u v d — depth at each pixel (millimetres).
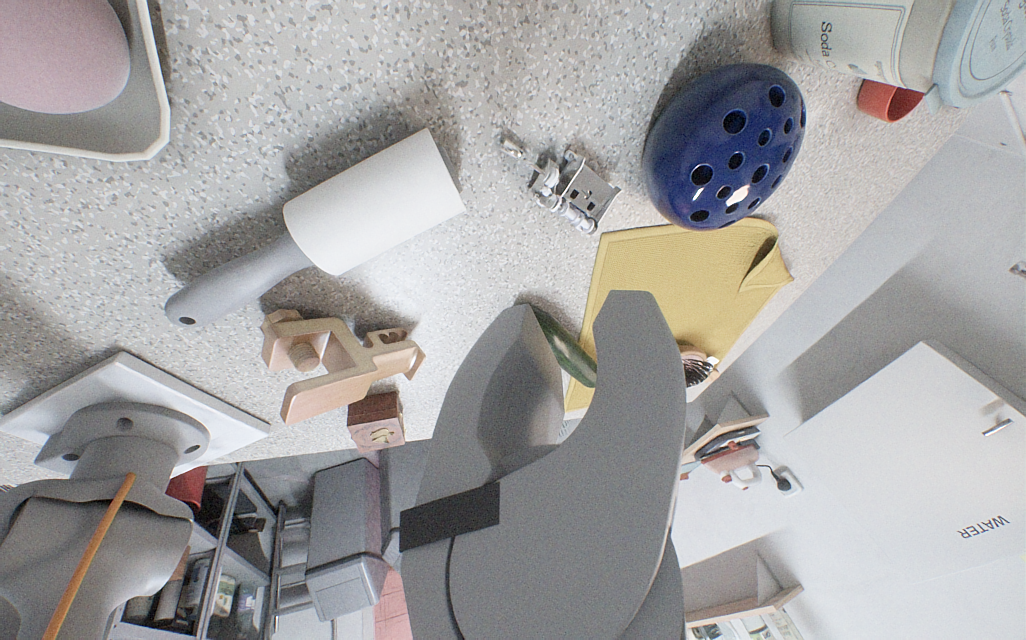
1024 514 559
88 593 185
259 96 161
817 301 1038
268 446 372
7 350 200
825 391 1023
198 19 133
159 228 187
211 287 191
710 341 527
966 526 639
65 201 160
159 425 262
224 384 288
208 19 134
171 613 1262
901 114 264
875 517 794
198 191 181
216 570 1347
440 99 188
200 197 183
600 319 112
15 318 189
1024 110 444
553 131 221
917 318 816
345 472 2034
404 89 179
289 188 196
